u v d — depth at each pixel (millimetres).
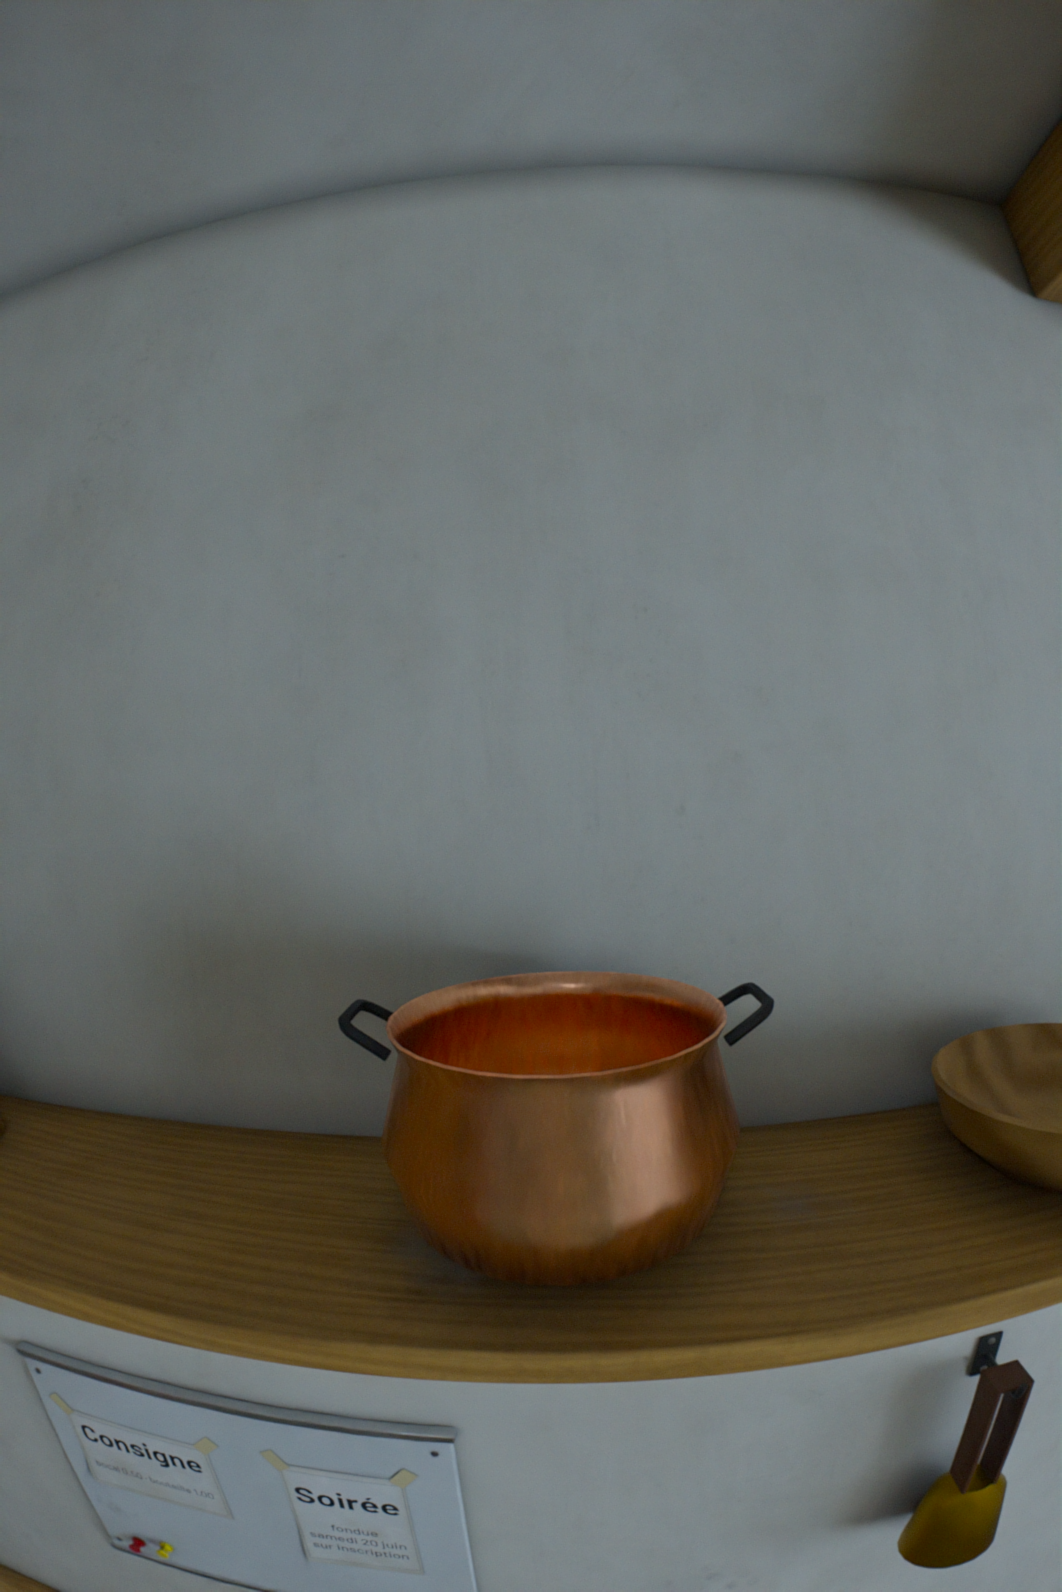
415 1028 452
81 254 574
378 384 567
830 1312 305
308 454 571
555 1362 299
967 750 536
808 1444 543
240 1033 576
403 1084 383
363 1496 560
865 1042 542
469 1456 565
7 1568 619
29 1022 591
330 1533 564
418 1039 460
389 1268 377
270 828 573
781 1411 545
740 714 548
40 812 589
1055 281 485
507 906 561
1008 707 533
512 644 560
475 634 562
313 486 570
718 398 548
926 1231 358
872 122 453
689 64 417
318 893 570
